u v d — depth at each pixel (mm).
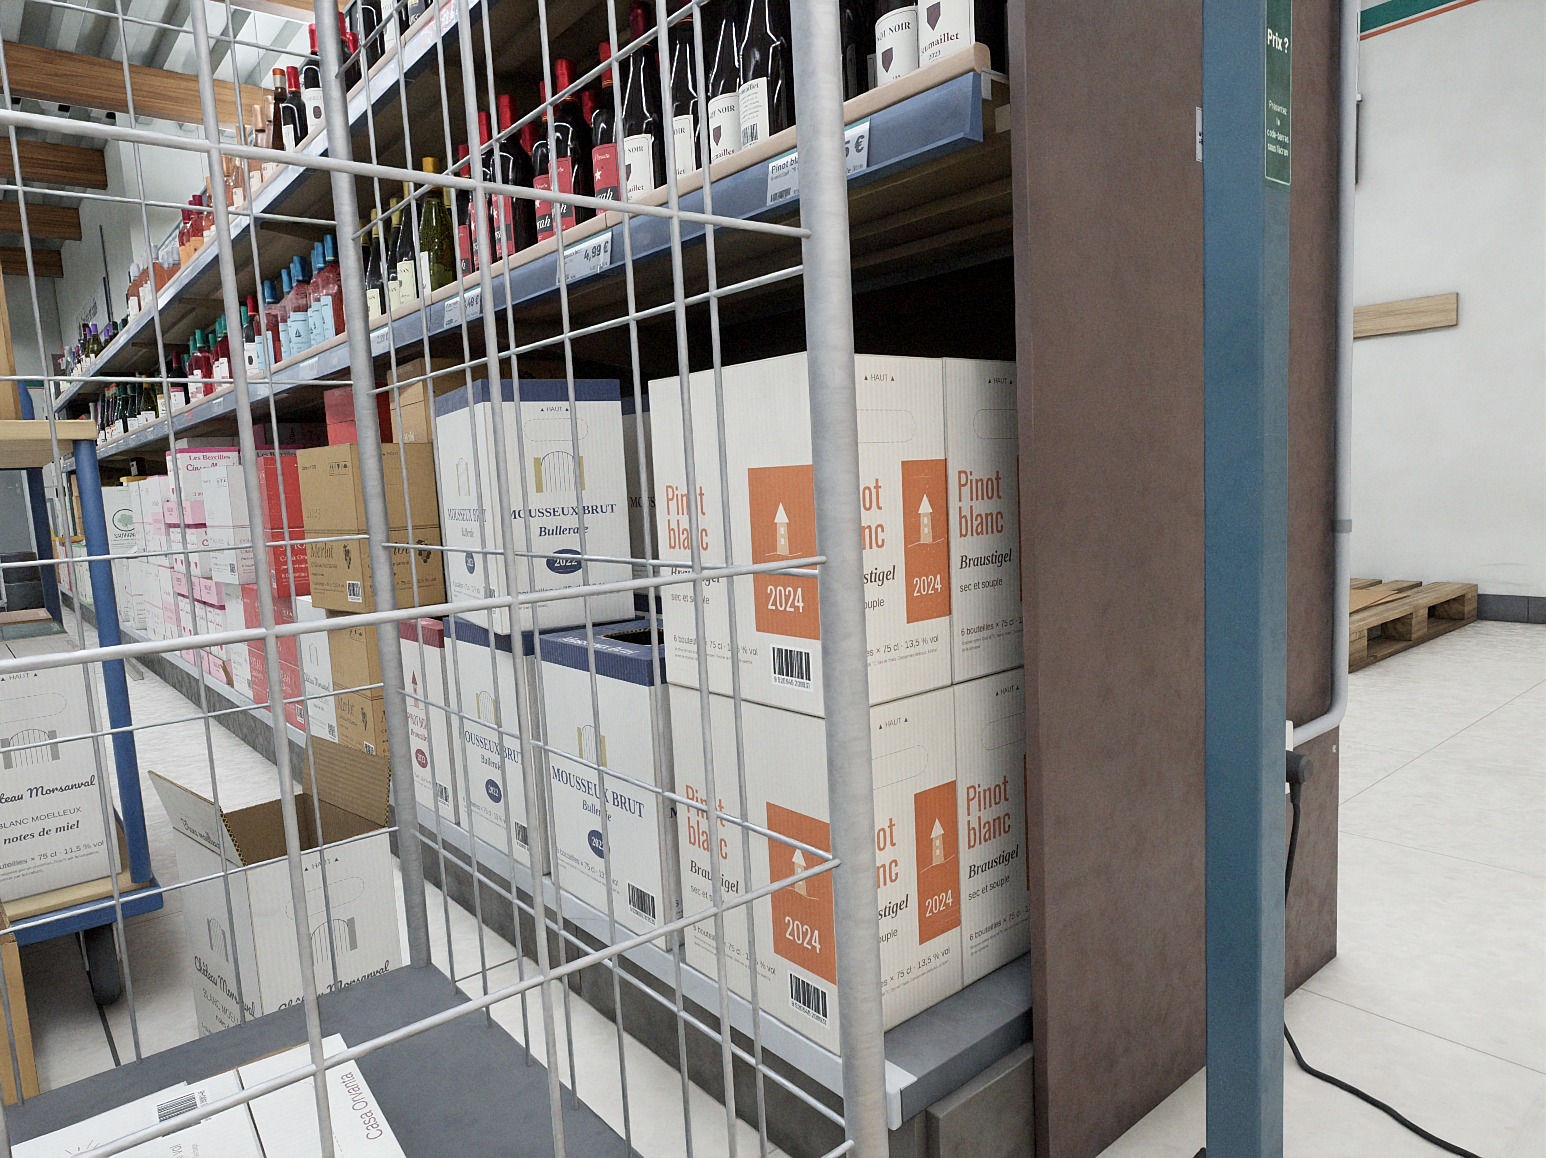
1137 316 974
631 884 1181
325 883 1017
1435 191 3785
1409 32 3791
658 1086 1170
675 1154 1051
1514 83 3565
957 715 996
